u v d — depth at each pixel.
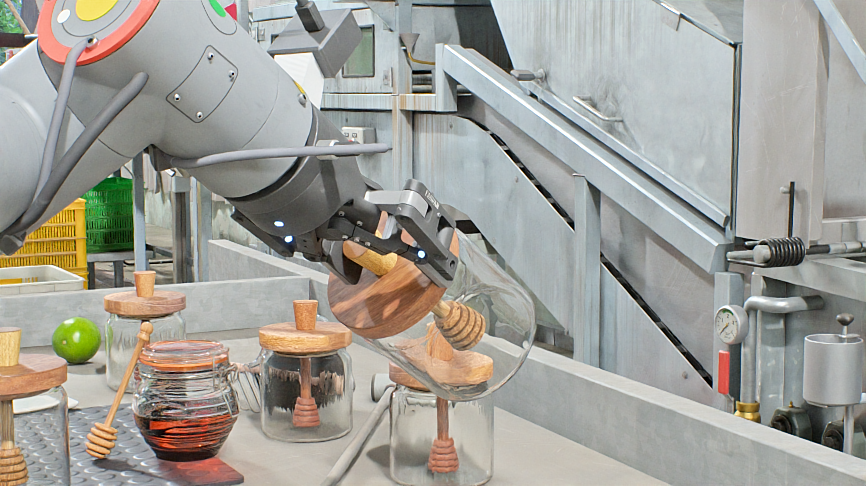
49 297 1.956
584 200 2.869
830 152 2.499
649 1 2.705
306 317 1.434
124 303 1.630
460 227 3.692
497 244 3.277
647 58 2.721
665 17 2.660
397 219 0.837
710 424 1.205
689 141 2.620
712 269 2.526
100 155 0.732
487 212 3.310
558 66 3.000
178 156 0.767
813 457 1.088
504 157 3.227
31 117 0.714
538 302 6.079
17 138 0.685
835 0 2.462
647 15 2.713
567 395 1.429
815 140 2.247
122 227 6.437
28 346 1.950
